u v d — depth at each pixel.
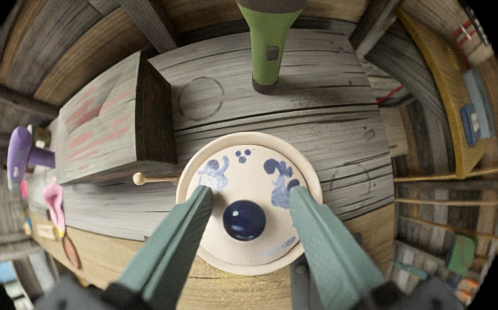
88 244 0.242
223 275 0.214
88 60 0.232
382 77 0.501
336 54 0.239
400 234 0.824
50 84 0.207
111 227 0.240
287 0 0.072
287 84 0.240
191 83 0.255
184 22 0.251
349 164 0.217
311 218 0.074
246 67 0.249
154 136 0.184
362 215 0.208
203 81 0.253
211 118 0.244
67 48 0.161
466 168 0.077
